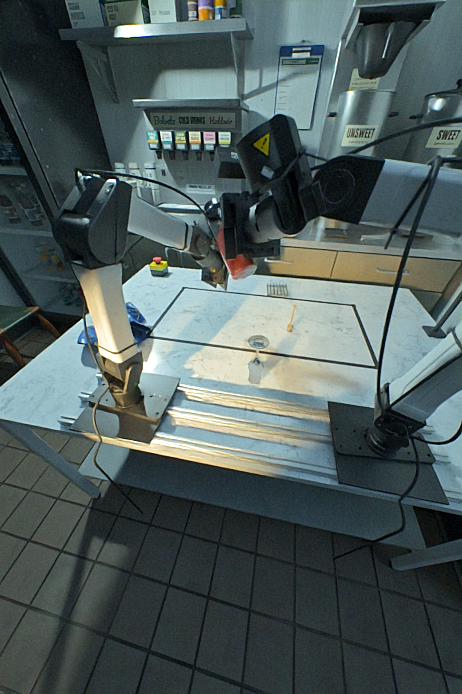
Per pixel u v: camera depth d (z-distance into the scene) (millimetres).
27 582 875
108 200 331
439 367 315
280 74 1270
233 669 737
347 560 934
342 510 870
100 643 771
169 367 707
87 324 866
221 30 1053
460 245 1185
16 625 797
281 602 846
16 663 739
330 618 819
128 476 948
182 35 1187
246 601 847
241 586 875
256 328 862
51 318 1944
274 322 893
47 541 965
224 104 1165
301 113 1350
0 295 1771
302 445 529
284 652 762
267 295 1048
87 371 690
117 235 359
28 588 864
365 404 615
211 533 992
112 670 732
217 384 659
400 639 786
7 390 633
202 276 733
